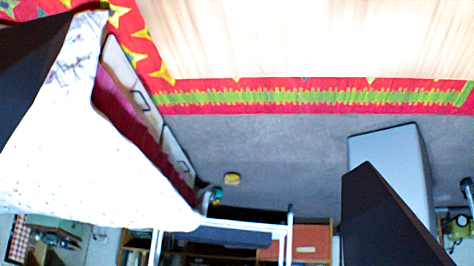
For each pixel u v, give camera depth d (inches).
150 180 57.15
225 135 73.66
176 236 107.93
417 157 58.61
